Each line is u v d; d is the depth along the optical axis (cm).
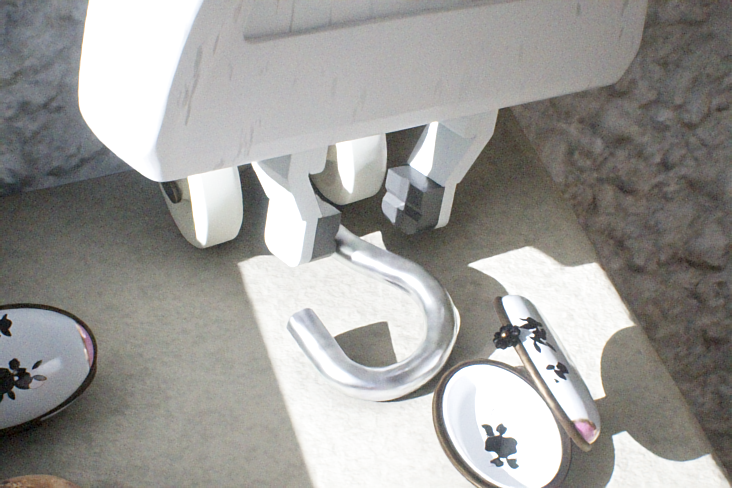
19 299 56.9
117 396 53.0
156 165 46.6
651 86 67.1
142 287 57.0
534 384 51.0
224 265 57.6
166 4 44.6
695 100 68.0
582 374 52.6
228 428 51.6
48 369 49.7
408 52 50.8
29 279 57.6
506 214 58.9
